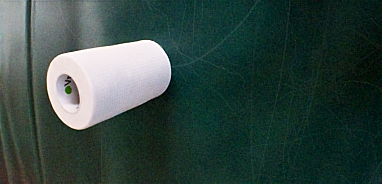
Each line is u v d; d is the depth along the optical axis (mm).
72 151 289
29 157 355
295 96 154
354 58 131
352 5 124
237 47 166
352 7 125
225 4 161
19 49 298
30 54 289
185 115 199
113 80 144
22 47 293
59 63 140
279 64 156
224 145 190
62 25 244
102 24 216
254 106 171
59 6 240
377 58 125
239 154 185
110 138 247
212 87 182
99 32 220
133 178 247
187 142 205
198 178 209
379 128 133
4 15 305
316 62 143
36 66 285
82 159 284
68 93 155
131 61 160
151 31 194
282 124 163
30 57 291
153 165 229
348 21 128
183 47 184
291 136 162
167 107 205
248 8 155
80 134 274
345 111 141
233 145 186
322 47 139
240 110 178
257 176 181
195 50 181
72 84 157
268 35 155
